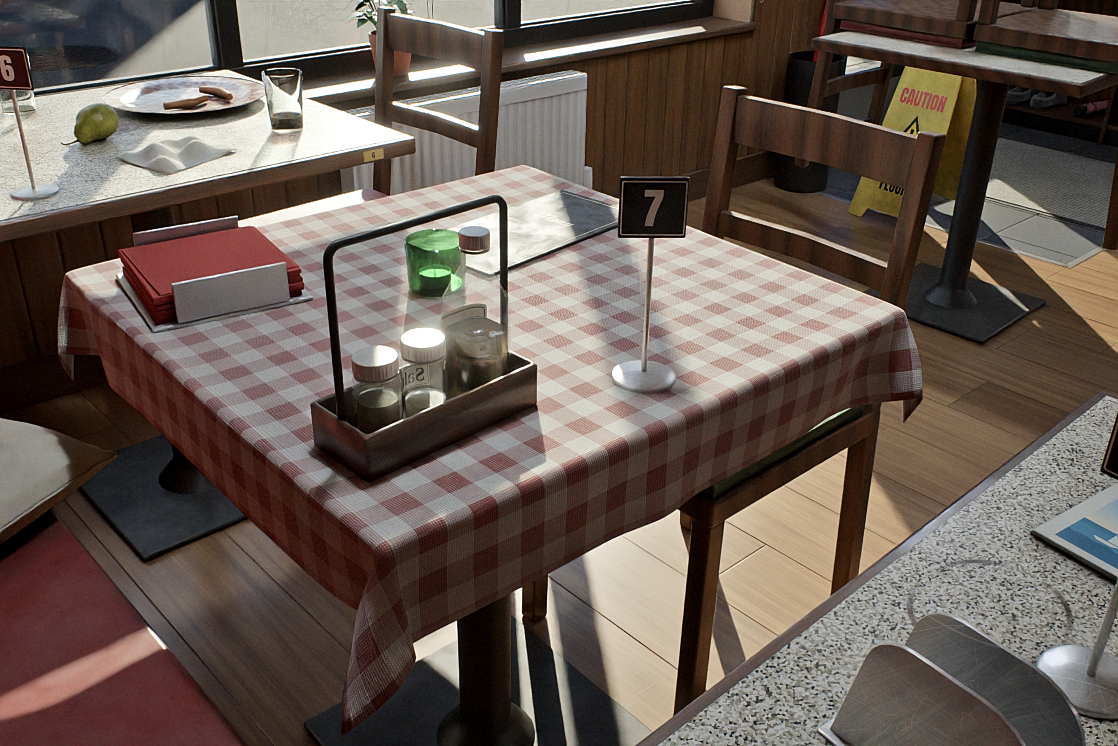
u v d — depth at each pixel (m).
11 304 2.380
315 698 1.683
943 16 2.675
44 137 1.816
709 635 1.539
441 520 0.852
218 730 1.029
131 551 2.006
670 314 1.217
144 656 1.117
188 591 1.907
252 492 0.987
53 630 1.149
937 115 3.502
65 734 1.022
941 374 2.699
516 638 1.792
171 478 2.165
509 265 1.326
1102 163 4.367
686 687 1.573
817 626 0.754
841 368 1.171
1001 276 3.284
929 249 3.479
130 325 1.158
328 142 1.819
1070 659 0.719
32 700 1.059
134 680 1.086
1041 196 3.971
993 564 0.821
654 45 3.436
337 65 2.900
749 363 1.108
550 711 1.648
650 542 2.058
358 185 2.757
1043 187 4.068
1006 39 2.556
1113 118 4.619
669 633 1.830
